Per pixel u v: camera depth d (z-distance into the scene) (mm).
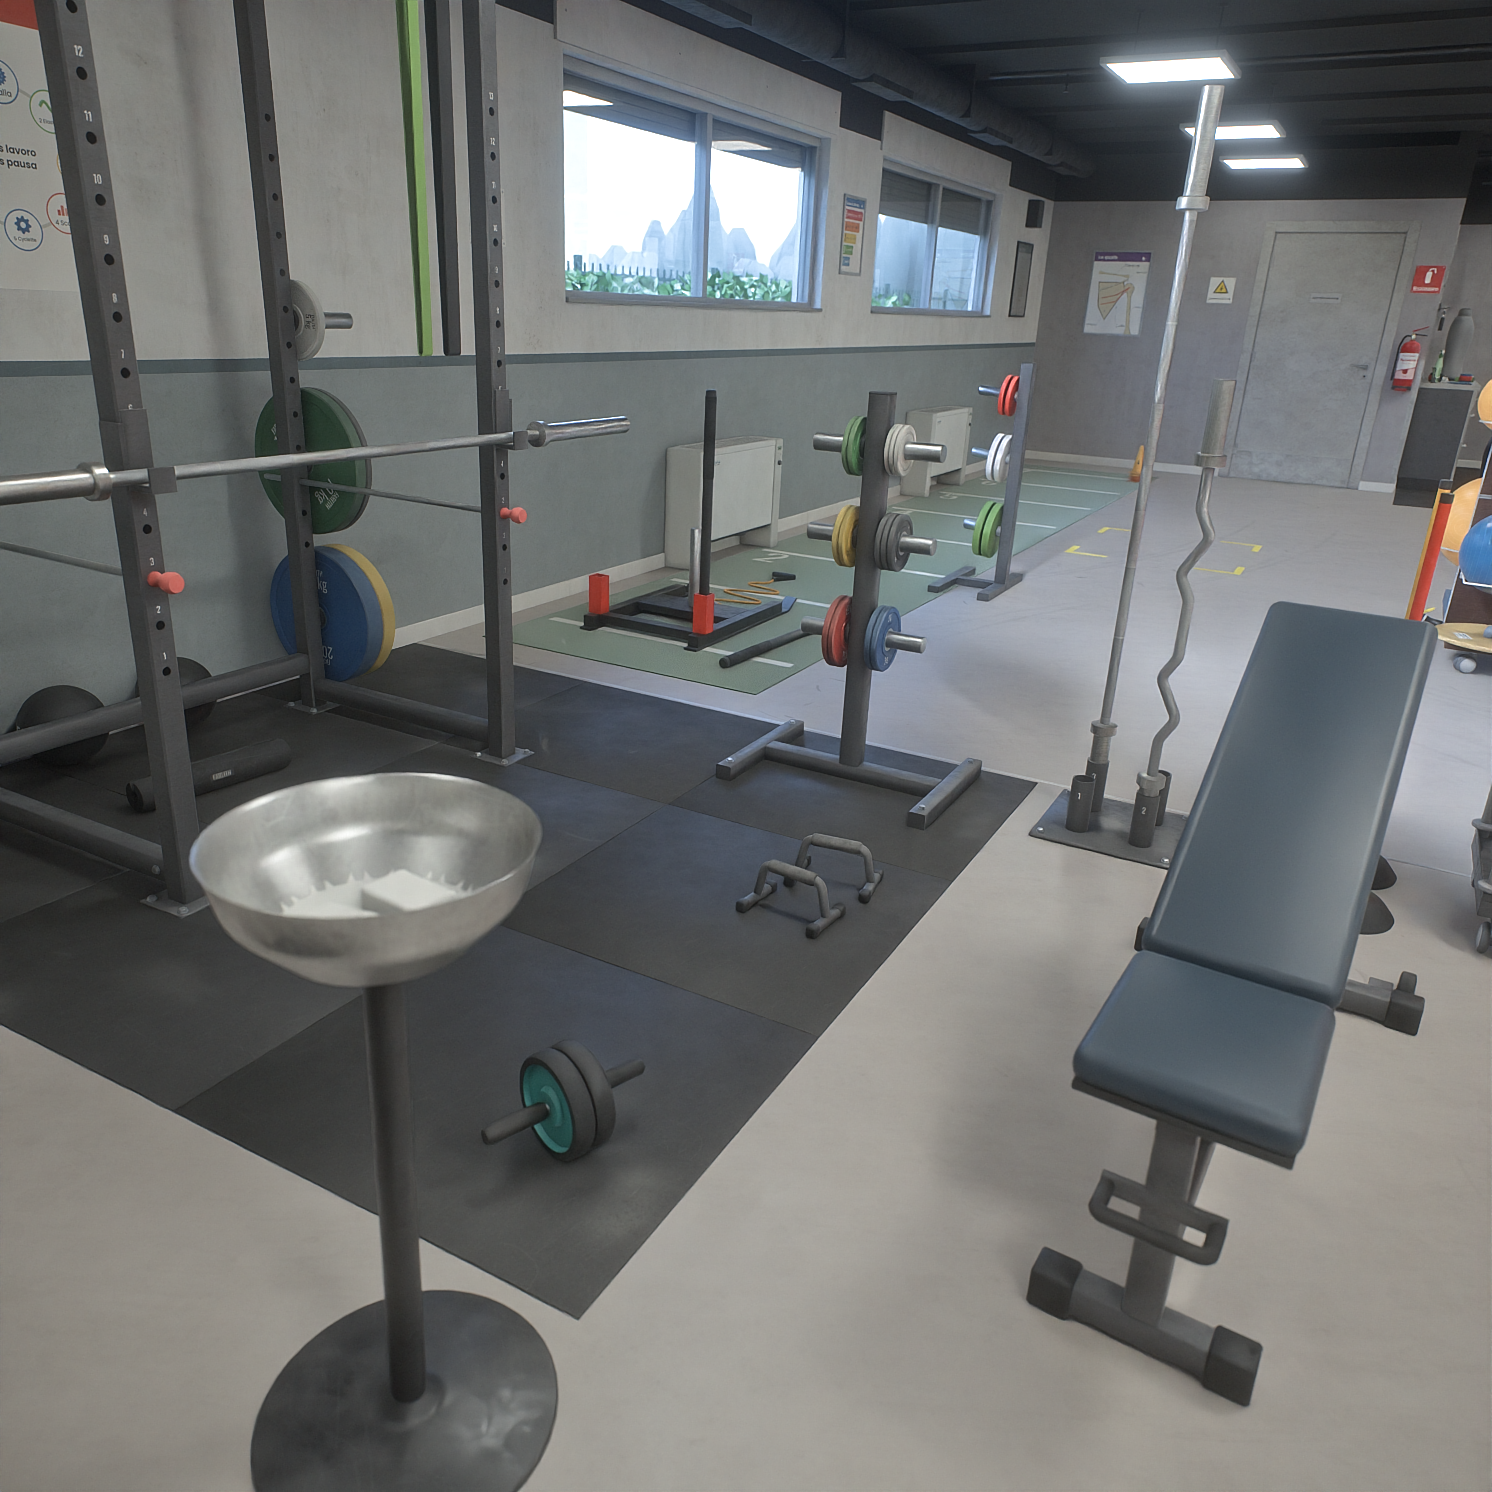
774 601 5368
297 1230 1773
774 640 4821
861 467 3270
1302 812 1890
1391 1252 1835
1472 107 8453
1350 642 2112
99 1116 1994
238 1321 1617
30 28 3055
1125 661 4917
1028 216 10373
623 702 4122
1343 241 10013
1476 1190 1978
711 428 4515
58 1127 1966
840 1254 1773
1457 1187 1982
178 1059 2139
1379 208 9832
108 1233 1755
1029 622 5473
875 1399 1544
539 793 3338
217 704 3916
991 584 6066
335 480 3673
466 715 3641
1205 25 6360
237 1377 1536
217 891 1202
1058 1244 1813
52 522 3353
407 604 4647
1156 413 3001
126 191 3350
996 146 9367
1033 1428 1516
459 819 1373
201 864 1176
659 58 5320
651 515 6065
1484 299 12014
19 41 3039
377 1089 1305
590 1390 1537
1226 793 1947
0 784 3238
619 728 3871
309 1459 1419
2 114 3036
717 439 6494
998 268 10025
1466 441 12420
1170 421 11050
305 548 3748
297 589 3788
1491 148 10306
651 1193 1869
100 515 3471
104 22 3211
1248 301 10469
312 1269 1705
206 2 3447
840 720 4057
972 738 3944
